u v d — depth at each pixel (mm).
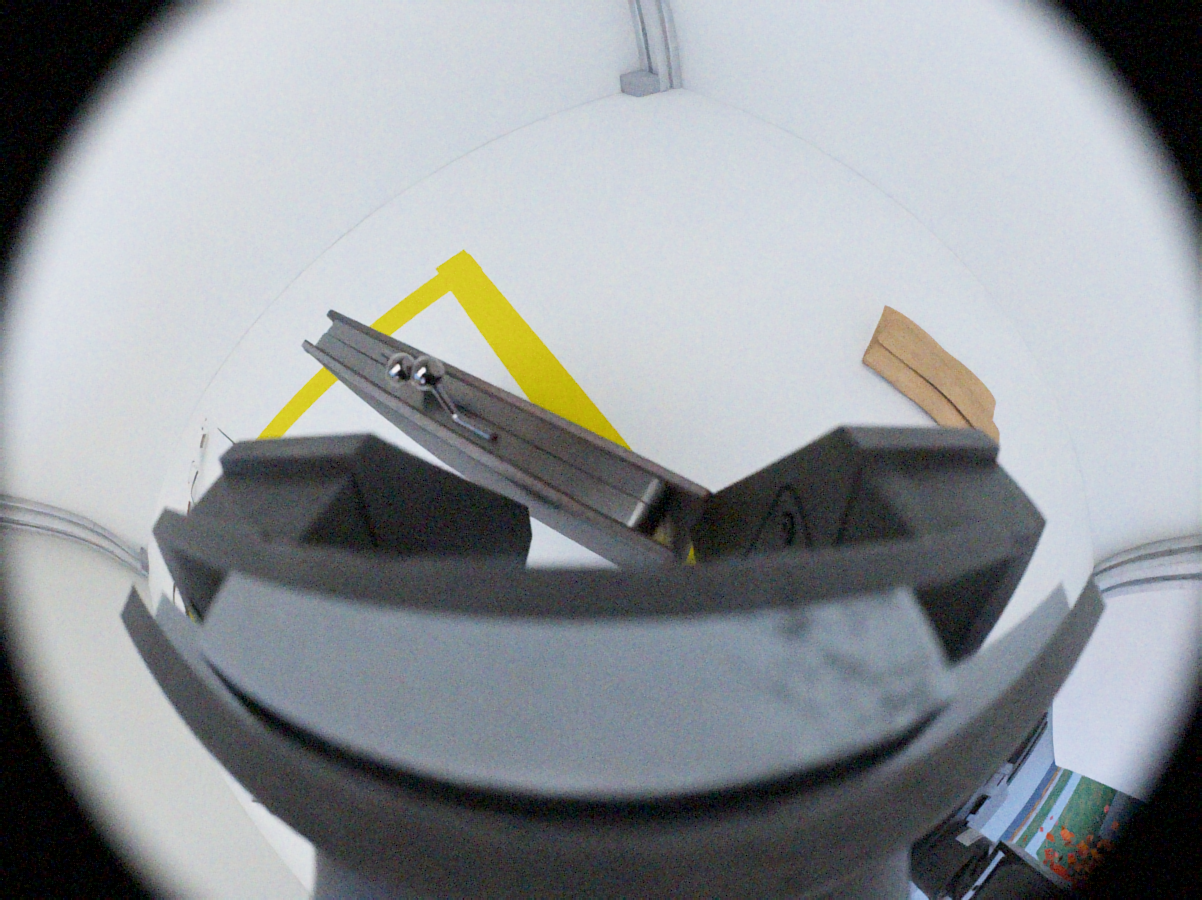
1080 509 169
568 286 305
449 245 344
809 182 328
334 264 373
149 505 306
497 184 371
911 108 172
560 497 101
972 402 214
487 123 388
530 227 336
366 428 288
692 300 288
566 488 101
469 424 107
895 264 284
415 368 100
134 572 221
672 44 343
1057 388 207
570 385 276
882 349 241
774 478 60
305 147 245
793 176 332
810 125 330
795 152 350
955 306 265
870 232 299
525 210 346
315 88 162
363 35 118
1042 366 226
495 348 294
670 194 332
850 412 247
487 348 295
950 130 144
